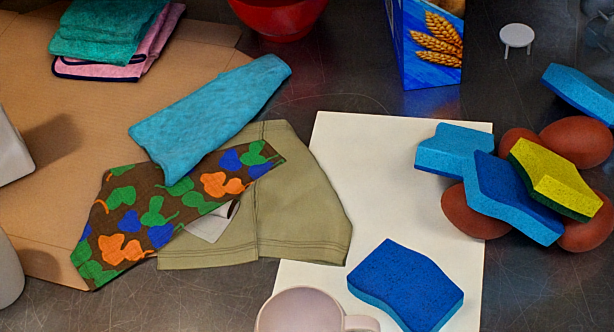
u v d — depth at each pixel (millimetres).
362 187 918
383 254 825
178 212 901
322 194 891
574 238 793
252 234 881
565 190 756
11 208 952
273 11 1005
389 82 1022
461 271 834
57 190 962
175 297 851
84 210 937
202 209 901
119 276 876
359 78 1032
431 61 974
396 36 1011
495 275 826
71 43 1098
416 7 909
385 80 1025
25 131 1032
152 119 1015
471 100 987
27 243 915
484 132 919
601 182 887
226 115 991
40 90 1079
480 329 790
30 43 1146
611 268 817
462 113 974
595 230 793
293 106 1013
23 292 877
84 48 1089
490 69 1017
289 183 907
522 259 835
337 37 1087
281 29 1037
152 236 898
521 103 974
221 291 850
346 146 960
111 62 1070
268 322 792
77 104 1054
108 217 915
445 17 923
